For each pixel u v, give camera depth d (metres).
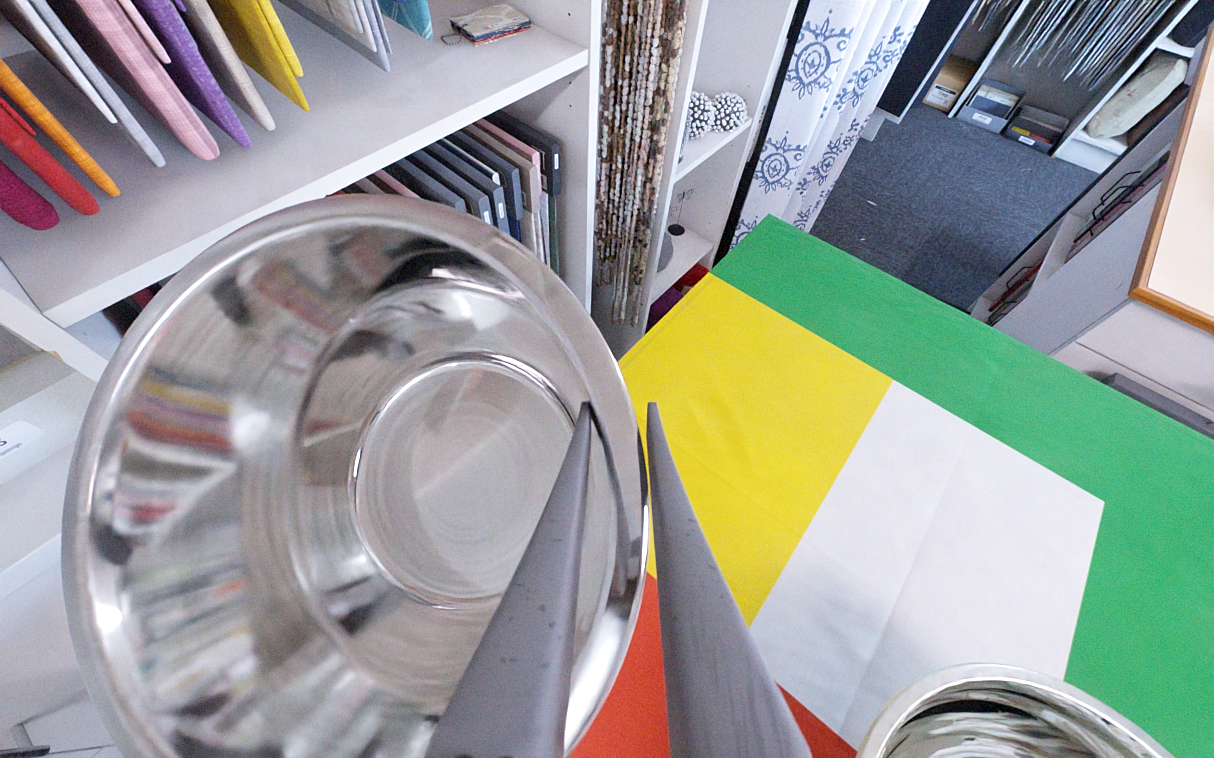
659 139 0.925
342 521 0.316
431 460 0.324
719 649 0.095
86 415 0.219
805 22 1.003
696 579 0.111
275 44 0.389
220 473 0.260
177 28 0.360
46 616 0.514
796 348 0.620
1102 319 0.816
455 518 0.316
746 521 0.494
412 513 0.322
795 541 0.485
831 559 0.477
